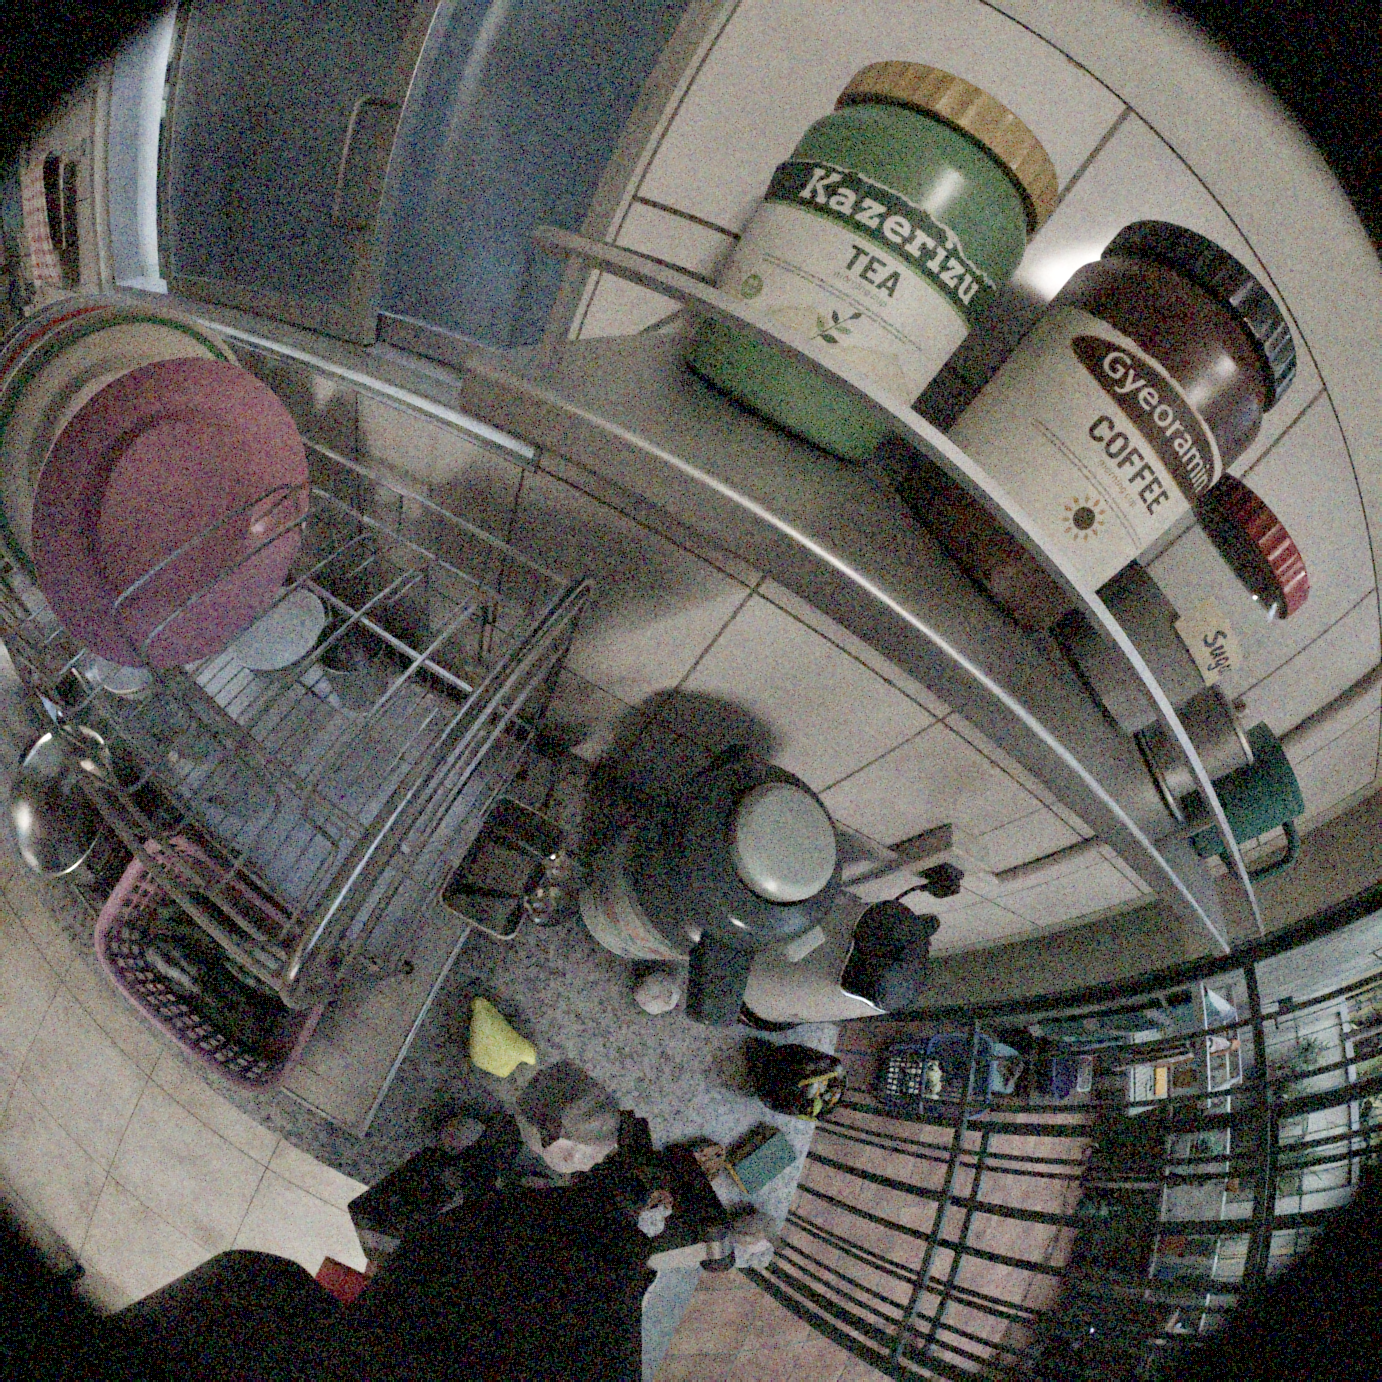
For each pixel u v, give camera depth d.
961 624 0.100
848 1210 0.499
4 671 0.215
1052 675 0.126
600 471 0.089
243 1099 0.190
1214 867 0.321
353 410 0.295
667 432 0.086
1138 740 0.182
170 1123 0.324
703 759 0.490
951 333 0.093
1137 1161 0.187
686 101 0.100
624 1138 0.133
